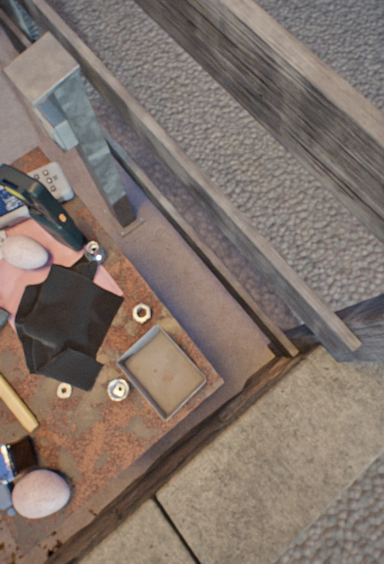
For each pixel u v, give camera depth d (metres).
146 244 1.357
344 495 1.118
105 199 1.216
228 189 1.425
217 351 1.240
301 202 1.404
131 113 0.736
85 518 1.105
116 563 0.653
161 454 1.152
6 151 1.484
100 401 0.539
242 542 0.659
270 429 0.712
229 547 0.657
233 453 0.701
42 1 0.804
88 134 0.842
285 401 0.726
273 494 0.680
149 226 1.377
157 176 1.447
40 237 0.615
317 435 0.707
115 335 0.566
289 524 0.666
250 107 0.381
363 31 1.641
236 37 0.329
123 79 1.588
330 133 0.309
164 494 0.683
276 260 0.623
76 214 0.627
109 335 0.566
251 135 1.494
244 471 0.692
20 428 0.530
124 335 0.566
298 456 0.697
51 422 0.531
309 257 1.339
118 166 1.454
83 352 0.548
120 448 0.520
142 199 1.411
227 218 0.663
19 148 1.487
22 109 1.542
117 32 1.665
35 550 1.084
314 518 0.668
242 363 1.228
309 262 1.334
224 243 1.361
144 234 1.369
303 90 0.303
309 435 0.708
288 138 0.361
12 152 1.482
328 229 1.370
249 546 0.657
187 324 1.268
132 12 1.698
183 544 0.666
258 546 0.657
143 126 0.725
